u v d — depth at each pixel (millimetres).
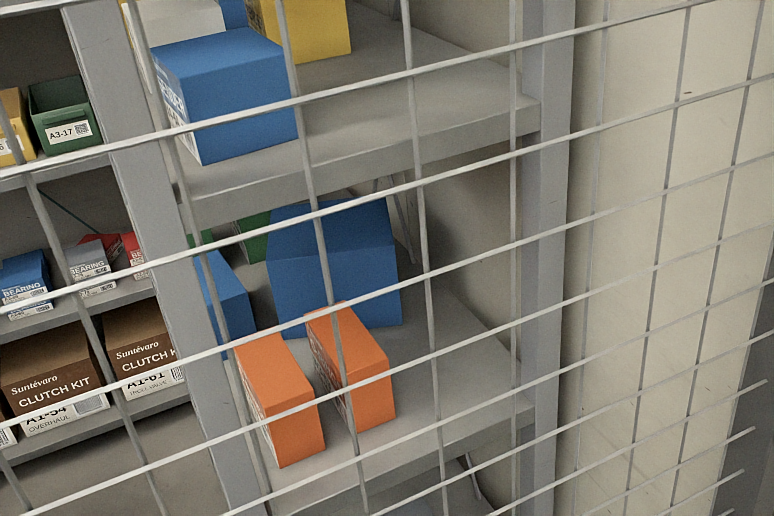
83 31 479
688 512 757
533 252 777
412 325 1052
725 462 617
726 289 608
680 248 644
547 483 980
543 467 958
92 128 1772
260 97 620
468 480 1297
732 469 612
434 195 1111
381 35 926
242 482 731
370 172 630
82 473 2096
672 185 629
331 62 847
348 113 698
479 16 832
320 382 965
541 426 913
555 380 881
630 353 764
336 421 901
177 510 1948
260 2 803
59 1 226
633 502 853
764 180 538
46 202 2156
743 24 513
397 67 806
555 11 634
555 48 653
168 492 2005
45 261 2072
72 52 2000
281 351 871
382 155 627
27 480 2093
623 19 327
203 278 1030
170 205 562
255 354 871
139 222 557
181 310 609
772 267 506
